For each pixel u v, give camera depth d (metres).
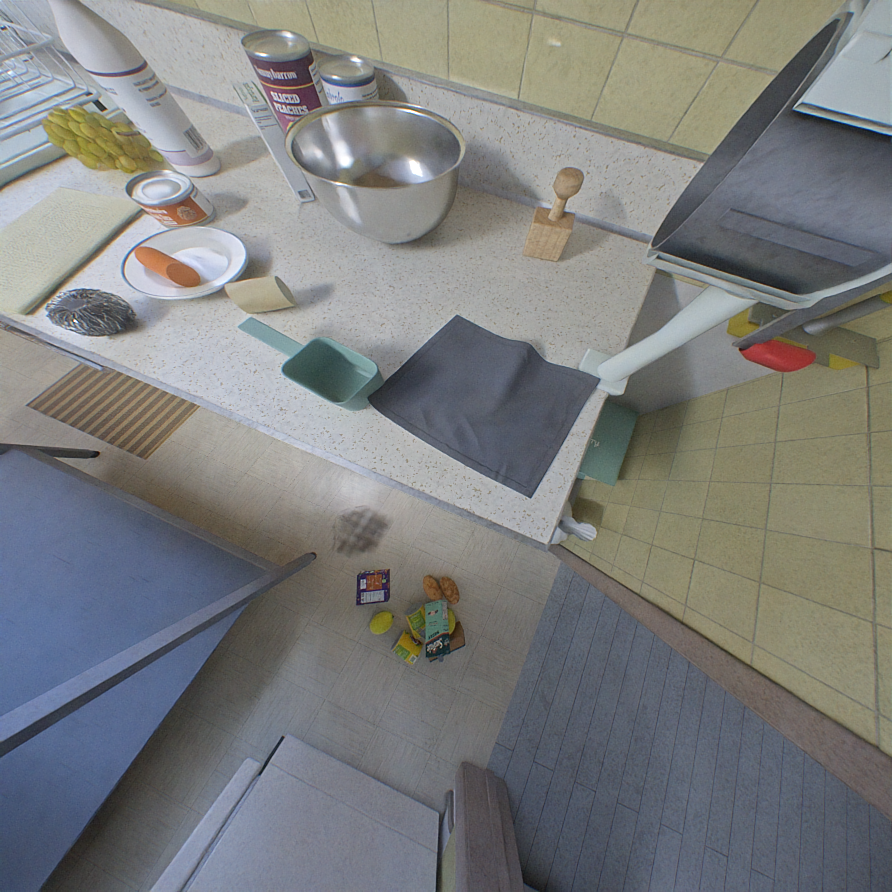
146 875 0.721
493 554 1.043
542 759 0.846
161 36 0.388
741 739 0.890
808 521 0.378
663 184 0.328
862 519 0.332
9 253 0.310
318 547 1.018
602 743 0.867
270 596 0.955
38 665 0.688
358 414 0.274
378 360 0.298
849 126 0.085
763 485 0.455
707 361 0.587
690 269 0.146
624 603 0.580
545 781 0.828
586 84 0.287
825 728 0.273
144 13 0.370
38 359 1.221
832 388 0.435
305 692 0.870
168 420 1.150
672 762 0.860
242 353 0.291
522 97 0.315
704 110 0.273
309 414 0.271
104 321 0.272
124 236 0.340
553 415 0.285
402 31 0.303
